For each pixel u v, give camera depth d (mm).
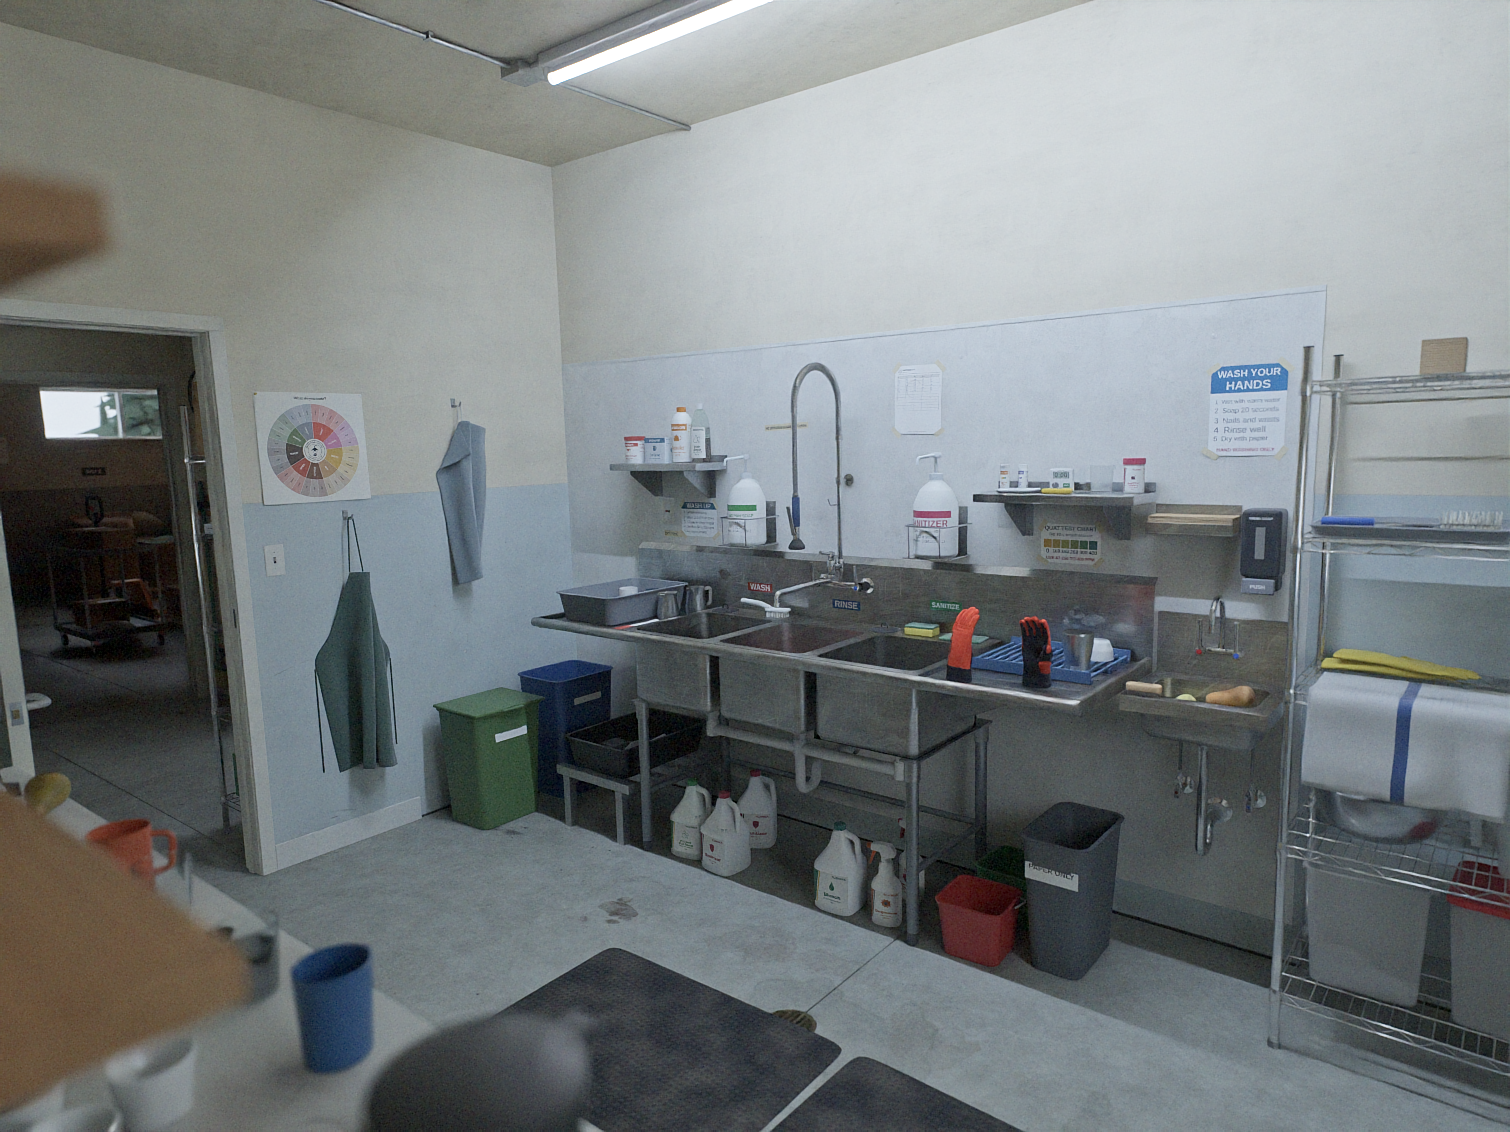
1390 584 2637
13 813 600
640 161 4171
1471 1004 2646
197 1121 1052
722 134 3875
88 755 5232
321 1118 1049
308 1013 1108
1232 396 2817
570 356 4609
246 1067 1139
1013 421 3248
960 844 3584
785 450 3867
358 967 1184
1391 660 2526
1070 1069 2466
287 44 3114
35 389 10707
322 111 3690
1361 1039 2570
